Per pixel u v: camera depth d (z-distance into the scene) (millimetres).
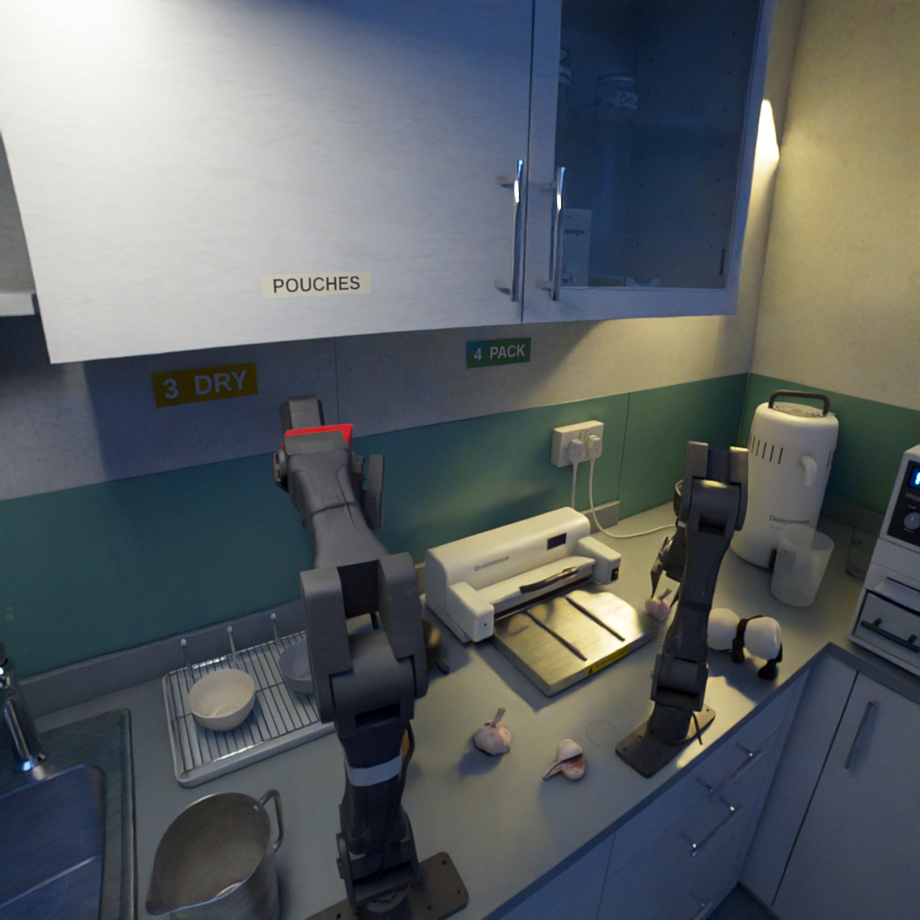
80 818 757
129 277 492
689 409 1608
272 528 984
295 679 826
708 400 1655
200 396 852
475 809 716
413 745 482
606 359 1351
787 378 1648
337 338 958
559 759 754
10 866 720
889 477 1426
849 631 1019
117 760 753
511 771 777
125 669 883
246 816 578
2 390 698
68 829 751
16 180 425
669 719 795
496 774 772
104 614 852
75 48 422
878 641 978
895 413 1390
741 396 1765
